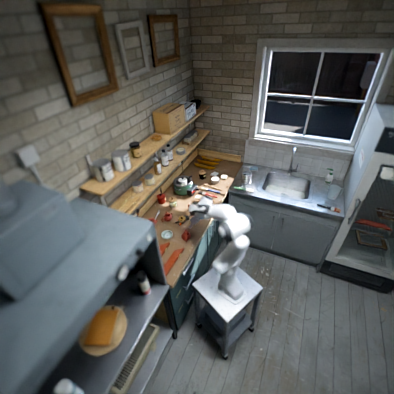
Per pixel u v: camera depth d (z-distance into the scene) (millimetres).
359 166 2014
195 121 2903
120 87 1660
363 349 2042
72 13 1206
